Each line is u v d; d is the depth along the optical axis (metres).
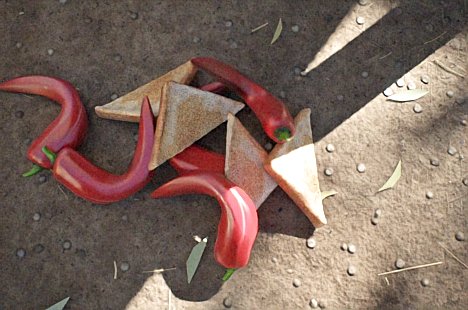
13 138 0.502
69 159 0.446
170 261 0.468
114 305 0.458
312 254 0.469
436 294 0.459
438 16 0.537
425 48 0.526
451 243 0.471
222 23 0.536
